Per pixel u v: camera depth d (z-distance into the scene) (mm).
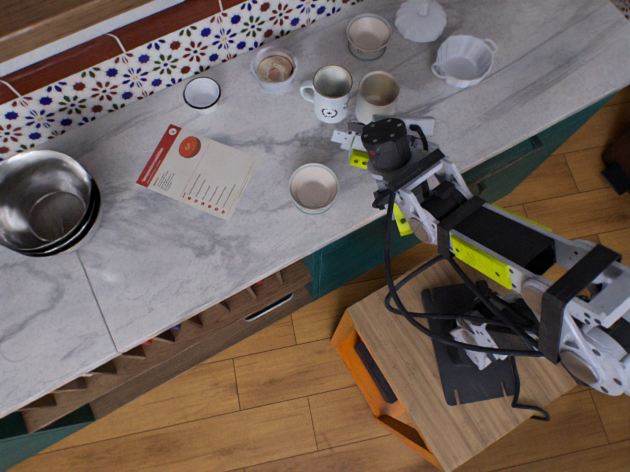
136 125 948
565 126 1182
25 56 762
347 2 1035
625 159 1810
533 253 479
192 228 880
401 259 1792
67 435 1473
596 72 995
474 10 1045
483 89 980
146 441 1586
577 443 1591
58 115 898
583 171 1913
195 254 864
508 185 1569
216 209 890
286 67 960
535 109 965
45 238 802
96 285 845
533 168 1520
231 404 1625
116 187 905
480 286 853
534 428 1605
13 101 818
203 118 954
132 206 893
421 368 817
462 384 800
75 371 798
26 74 776
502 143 940
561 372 816
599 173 1911
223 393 1636
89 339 815
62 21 472
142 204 894
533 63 1001
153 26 819
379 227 1109
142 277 850
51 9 468
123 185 907
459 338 743
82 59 805
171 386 1642
